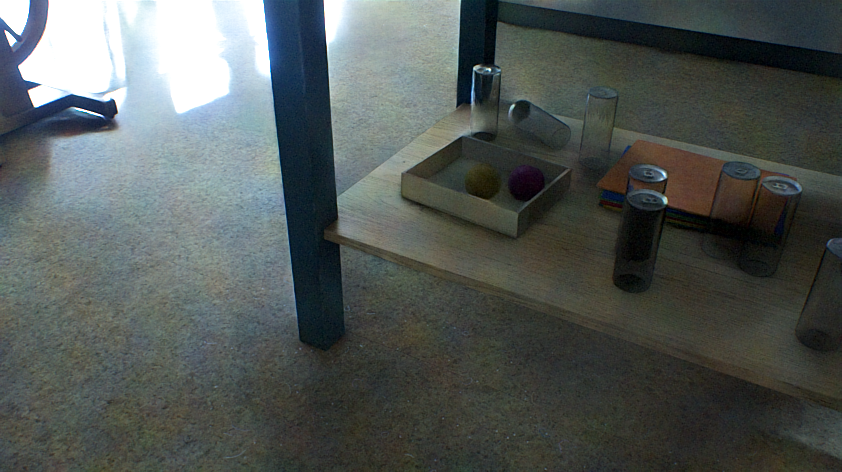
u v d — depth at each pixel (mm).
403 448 1181
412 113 2304
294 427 1216
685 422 1232
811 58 2600
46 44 2833
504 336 1413
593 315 1056
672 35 2798
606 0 2847
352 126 2219
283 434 1204
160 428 1212
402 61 2703
